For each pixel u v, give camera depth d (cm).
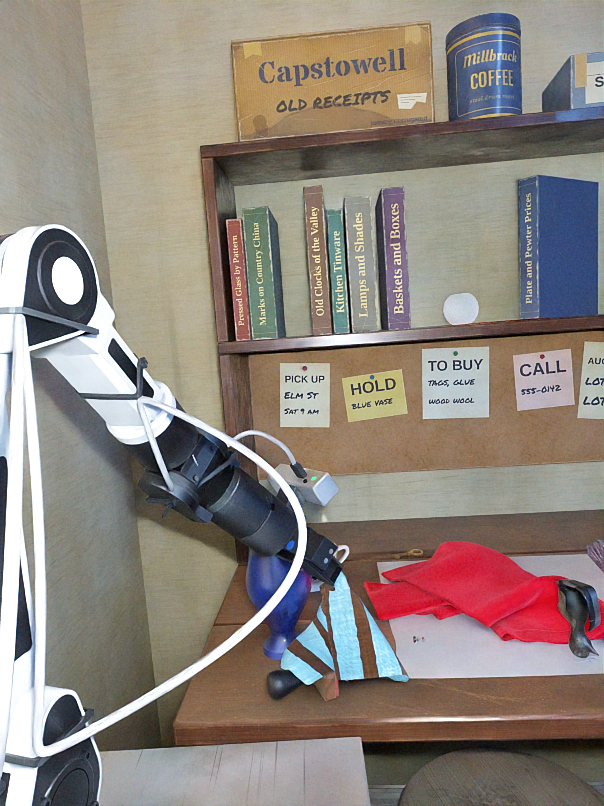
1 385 30.2
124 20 111.4
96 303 35.1
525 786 86.7
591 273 103.7
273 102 93.5
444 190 111.4
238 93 93.6
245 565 101.9
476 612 74.3
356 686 65.1
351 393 116.1
